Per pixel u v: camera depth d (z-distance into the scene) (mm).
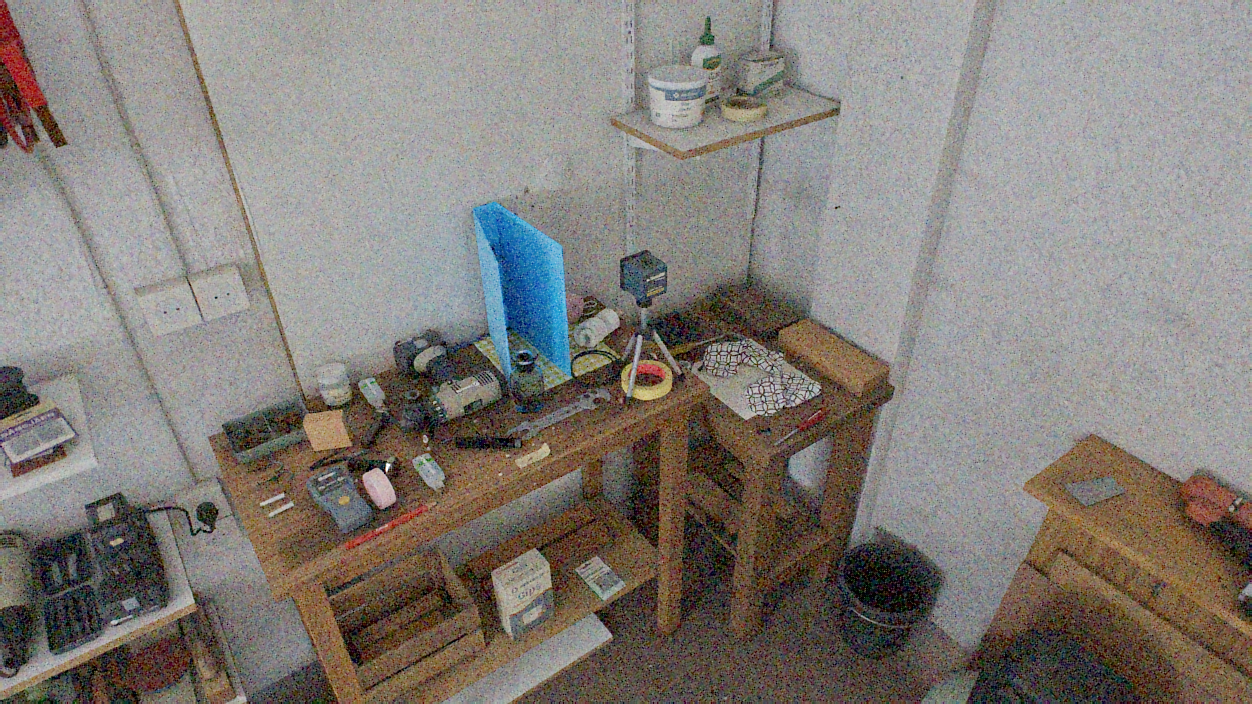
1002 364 1706
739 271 2266
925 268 1747
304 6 1290
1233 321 1306
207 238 1429
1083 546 1677
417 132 1505
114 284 1375
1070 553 1703
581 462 1601
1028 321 1618
